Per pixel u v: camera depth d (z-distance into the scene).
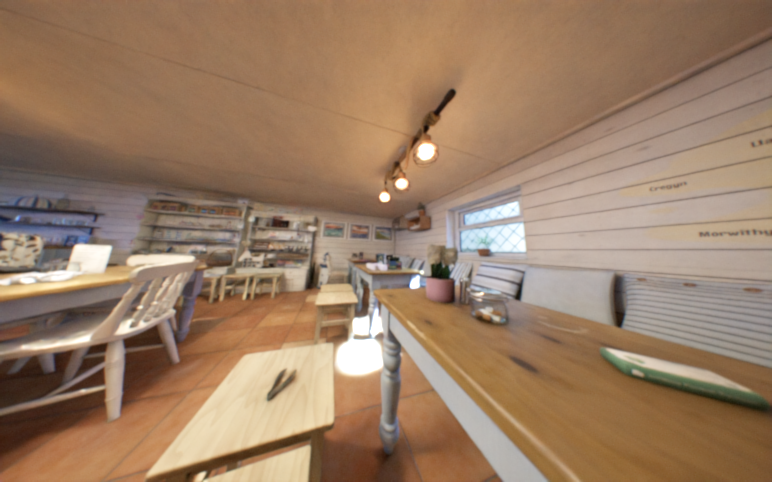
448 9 0.559
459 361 0.250
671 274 0.696
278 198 2.835
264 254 2.651
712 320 0.545
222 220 2.762
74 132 1.333
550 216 1.101
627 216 0.811
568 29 0.591
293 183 2.139
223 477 0.269
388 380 0.582
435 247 0.613
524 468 0.181
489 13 0.563
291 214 2.885
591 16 0.557
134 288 0.694
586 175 0.959
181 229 2.578
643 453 0.139
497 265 1.332
